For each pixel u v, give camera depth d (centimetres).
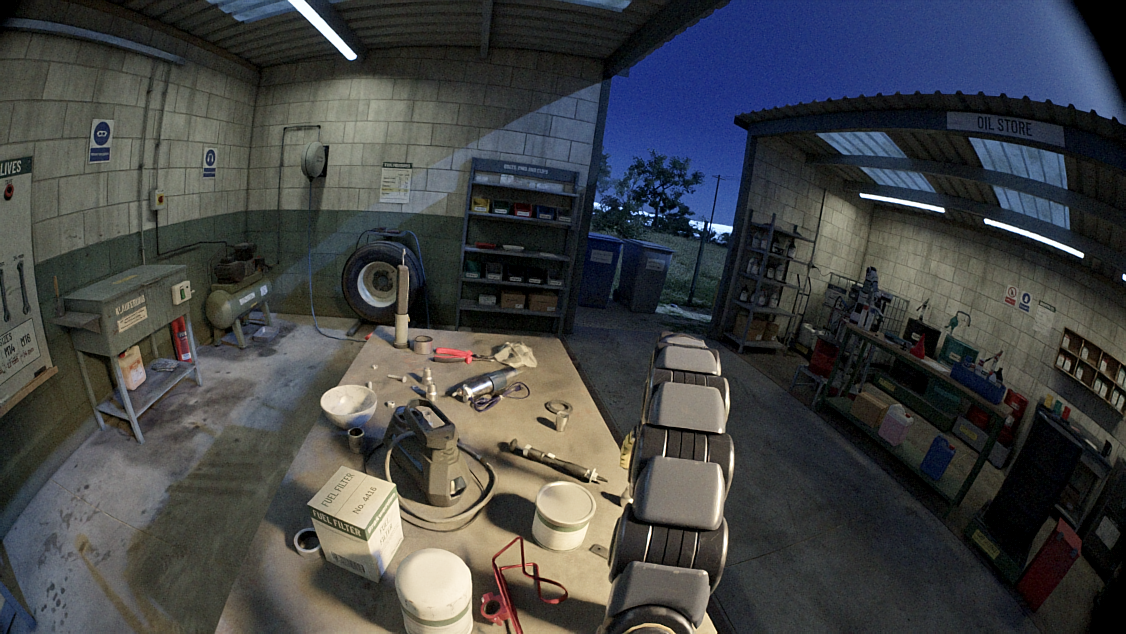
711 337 471.5
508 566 50.5
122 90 92.2
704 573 16.3
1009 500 92.8
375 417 82.3
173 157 170.2
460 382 105.3
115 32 60.0
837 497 182.4
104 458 102.2
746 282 451.0
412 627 34.1
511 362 119.5
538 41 276.7
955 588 87.0
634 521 19.1
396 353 116.2
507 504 64.3
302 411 203.8
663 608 15.9
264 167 289.9
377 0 179.7
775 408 299.7
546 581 41.6
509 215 332.4
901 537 138.7
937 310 335.5
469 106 310.5
